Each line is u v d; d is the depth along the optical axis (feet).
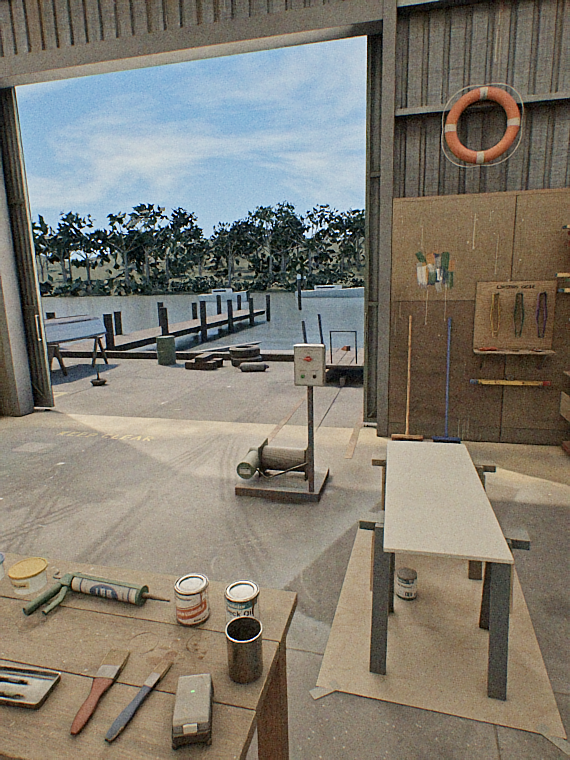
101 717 3.283
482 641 7.486
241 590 4.089
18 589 4.582
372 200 17.024
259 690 3.469
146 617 4.257
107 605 4.428
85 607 4.408
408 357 16.105
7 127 19.850
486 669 6.954
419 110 15.064
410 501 7.592
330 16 14.900
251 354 31.334
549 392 15.558
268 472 13.691
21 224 20.625
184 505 12.309
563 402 15.022
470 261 15.343
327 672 6.970
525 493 12.508
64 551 10.326
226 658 3.771
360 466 14.561
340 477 13.796
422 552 6.217
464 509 7.290
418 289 15.893
